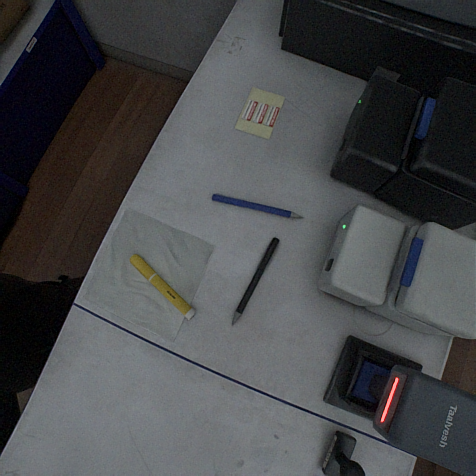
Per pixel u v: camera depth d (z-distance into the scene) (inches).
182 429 15.37
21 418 15.42
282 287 16.71
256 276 16.46
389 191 16.05
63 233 54.64
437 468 47.27
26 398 49.33
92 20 53.34
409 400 8.92
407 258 12.92
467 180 12.66
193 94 18.92
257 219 17.39
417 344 16.11
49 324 26.76
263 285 16.73
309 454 15.12
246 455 15.13
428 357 15.98
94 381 15.80
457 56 15.22
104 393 15.69
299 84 19.05
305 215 17.43
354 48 17.15
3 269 53.44
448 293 12.32
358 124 14.61
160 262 16.93
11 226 54.96
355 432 15.30
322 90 18.97
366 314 16.43
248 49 19.58
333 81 19.11
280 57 19.45
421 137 13.30
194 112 18.67
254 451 15.16
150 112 59.08
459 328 12.08
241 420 15.46
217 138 18.32
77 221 55.04
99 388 15.73
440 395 8.96
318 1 15.46
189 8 42.92
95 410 15.52
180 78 60.00
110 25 52.72
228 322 16.39
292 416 15.49
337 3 15.32
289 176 17.86
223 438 15.29
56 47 50.10
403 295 12.73
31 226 54.93
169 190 17.72
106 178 56.54
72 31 51.76
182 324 16.37
